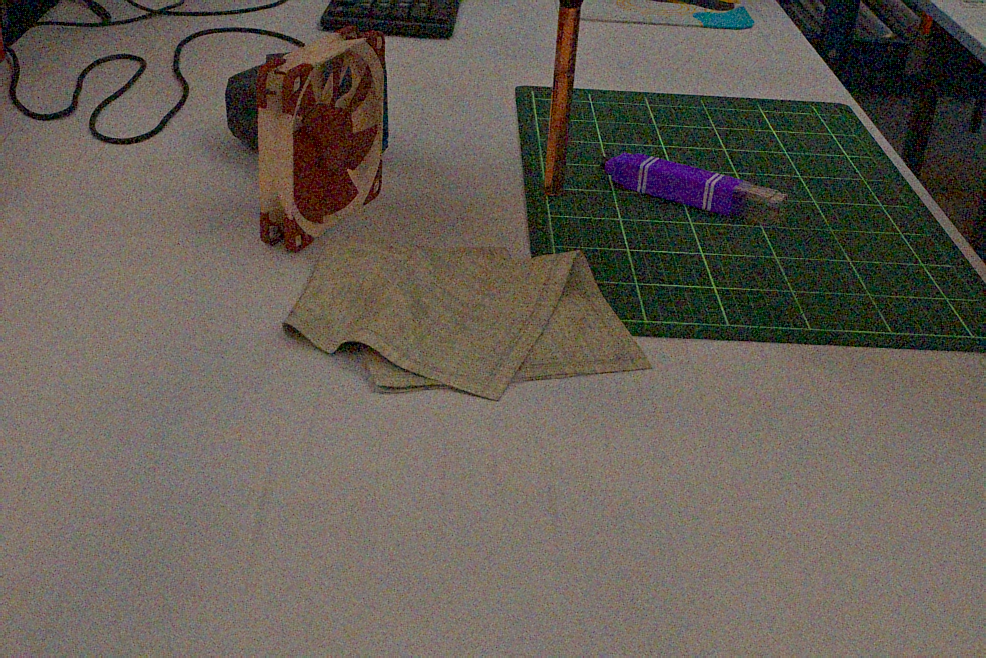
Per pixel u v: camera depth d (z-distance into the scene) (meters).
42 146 0.972
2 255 0.812
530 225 0.896
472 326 0.760
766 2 1.484
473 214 0.912
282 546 0.580
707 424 0.691
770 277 0.848
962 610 0.571
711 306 0.806
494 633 0.539
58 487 0.608
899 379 0.746
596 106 1.123
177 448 0.641
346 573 0.567
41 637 0.521
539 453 0.657
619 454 0.661
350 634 0.534
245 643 0.525
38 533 0.577
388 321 0.729
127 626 0.529
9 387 0.680
